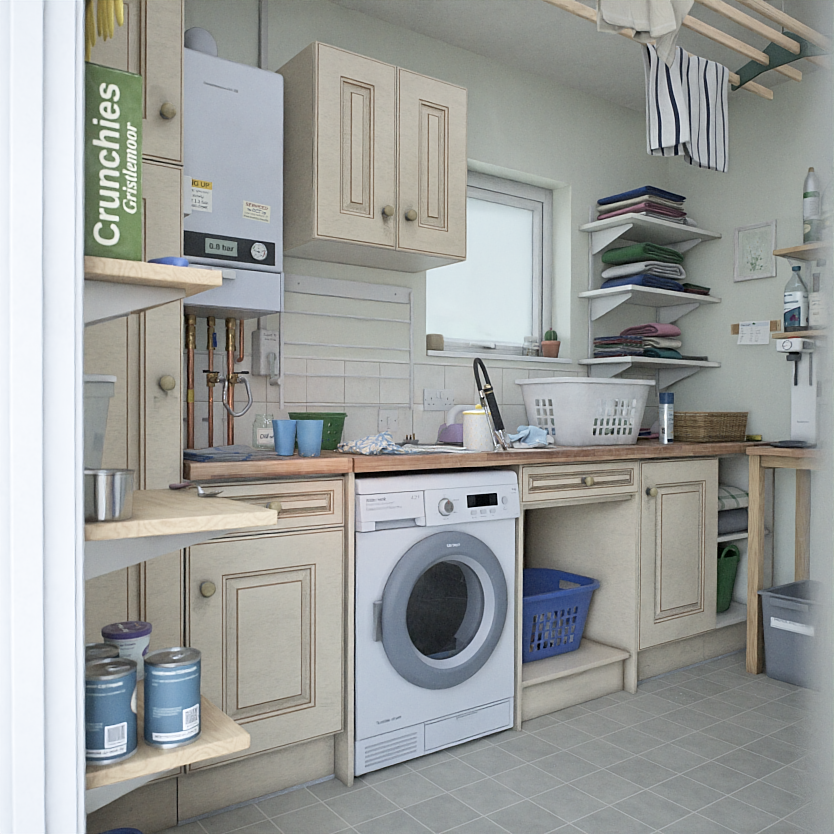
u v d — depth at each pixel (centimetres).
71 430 83.5
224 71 219.9
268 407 262.1
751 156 350.6
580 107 348.7
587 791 211.6
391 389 291.2
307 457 210.0
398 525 222.8
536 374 335.1
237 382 241.0
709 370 368.7
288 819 196.4
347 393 280.0
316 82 235.0
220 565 192.2
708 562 310.5
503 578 240.1
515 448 265.9
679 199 346.4
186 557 187.4
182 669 100.7
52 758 82.8
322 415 248.3
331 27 273.9
